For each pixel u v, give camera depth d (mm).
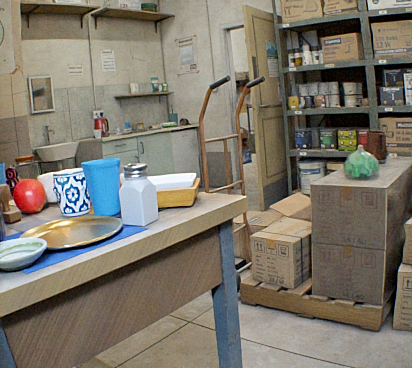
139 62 5196
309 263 2069
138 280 619
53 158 3930
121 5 4512
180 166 5141
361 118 4063
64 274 486
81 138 4574
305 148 3906
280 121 4215
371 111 3348
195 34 5089
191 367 1605
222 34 4818
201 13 4955
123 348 1785
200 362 1637
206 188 2237
